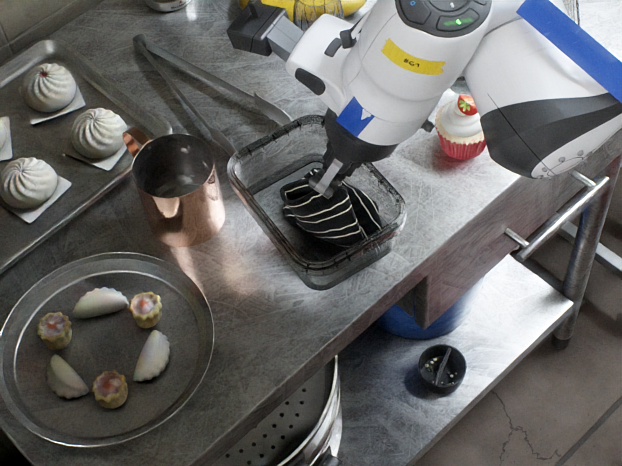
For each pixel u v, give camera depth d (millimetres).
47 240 1199
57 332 1093
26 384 1092
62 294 1153
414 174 1217
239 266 1160
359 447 1722
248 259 1165
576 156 826
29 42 1397
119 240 1192
